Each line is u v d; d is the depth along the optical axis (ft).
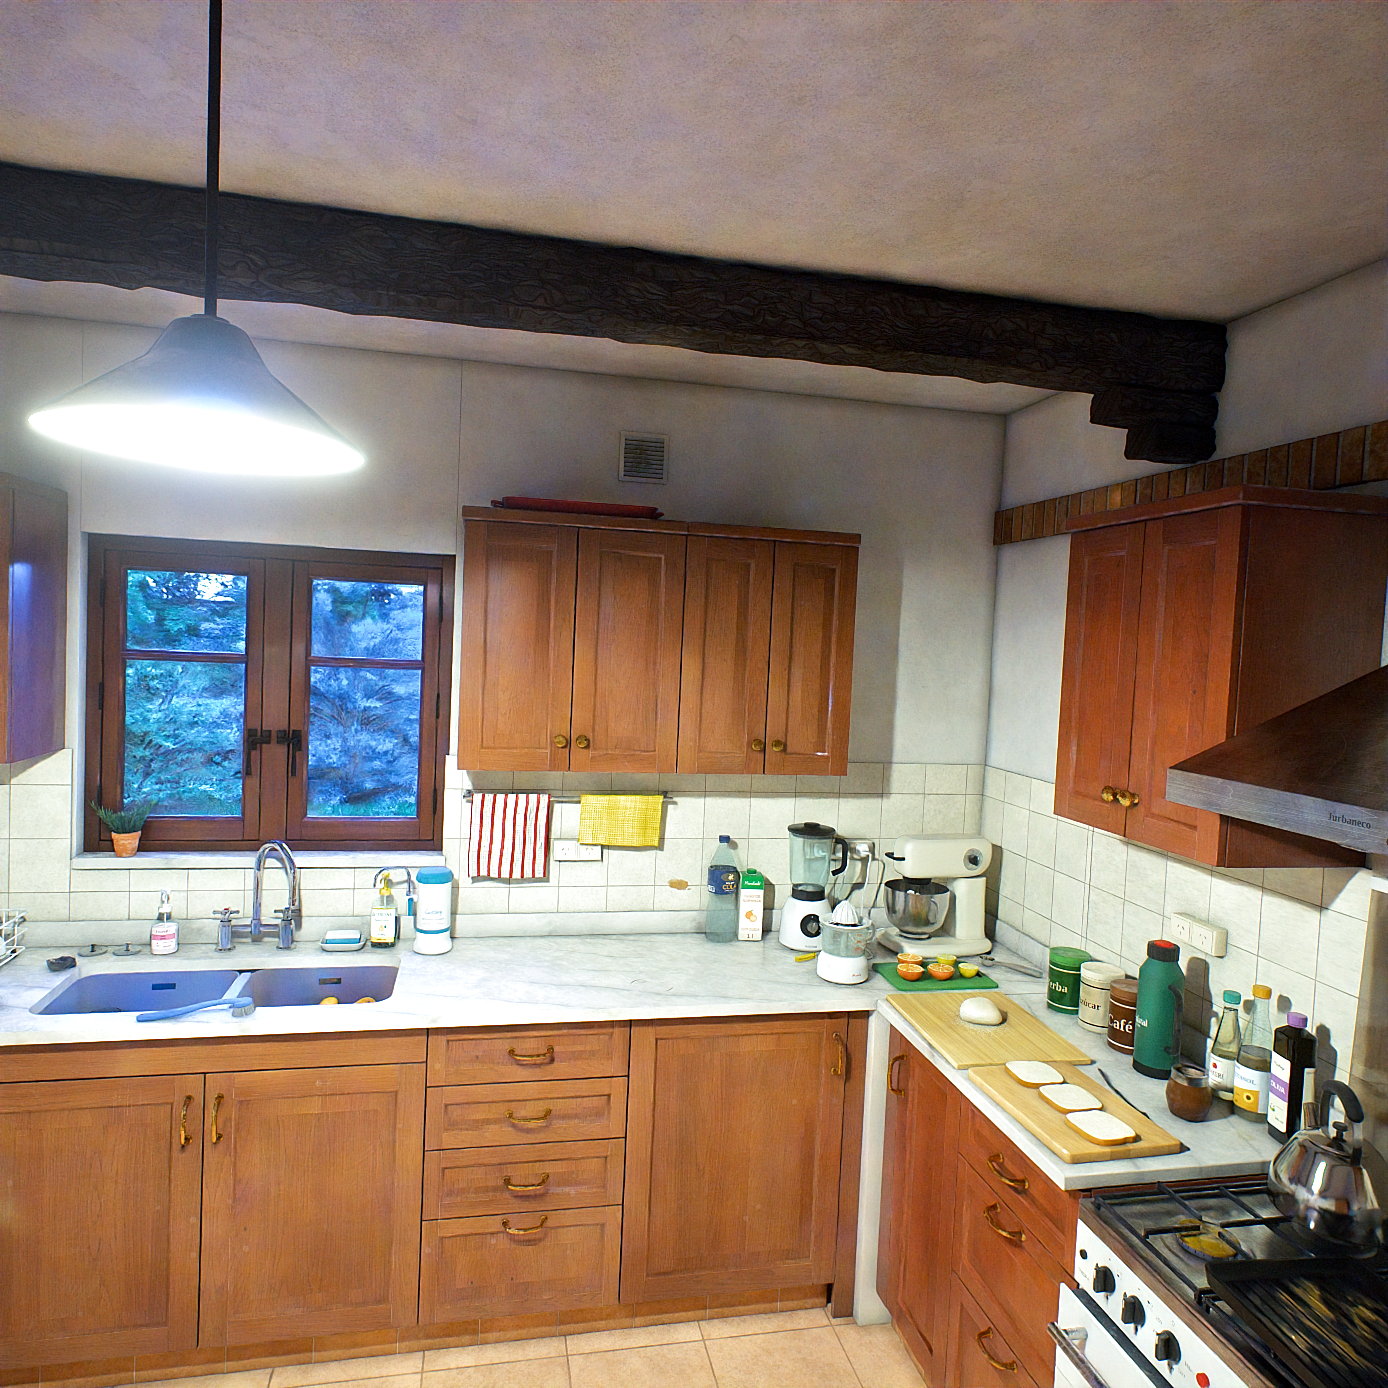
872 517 10.350
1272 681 5.911
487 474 9.488
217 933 8.936
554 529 8.588
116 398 2.923
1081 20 3.987
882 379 9.408
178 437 3.730
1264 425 7.055
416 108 4.885
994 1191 6.732
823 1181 8.590
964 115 4.724
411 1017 7.628
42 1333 7.340
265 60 4.531
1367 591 6.020
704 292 6.562
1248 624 5.853
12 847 8.772
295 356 9.064
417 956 9.016
